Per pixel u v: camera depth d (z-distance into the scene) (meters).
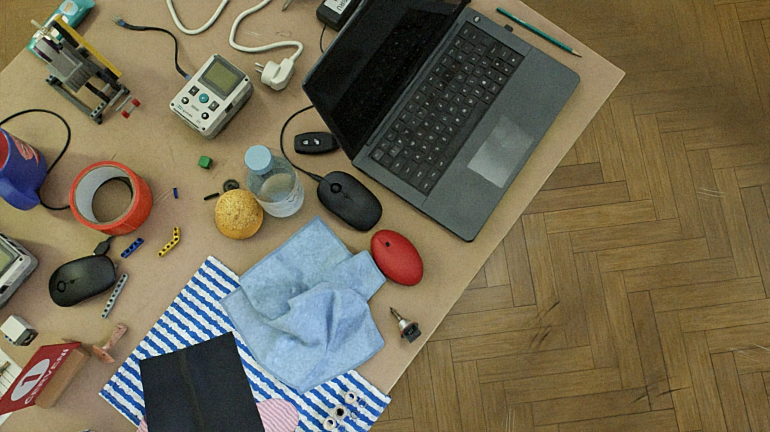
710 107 1.768
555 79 1.002
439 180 0.969
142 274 0.956
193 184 0.984
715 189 1.720
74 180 0.929
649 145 1.746
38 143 0.999
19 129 1.004
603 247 1.688
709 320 1.648
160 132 1.002
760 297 1.660
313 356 0.912
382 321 0.940
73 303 0.932
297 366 0.910
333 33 1.036
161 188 0.983
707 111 1.766
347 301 0.899
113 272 0.937
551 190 1.721
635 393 1.611
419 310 0.943
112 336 0.919
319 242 0.962
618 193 1.719
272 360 0.911
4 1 1.842
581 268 1.677
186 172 0.988
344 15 1.012
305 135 0.990
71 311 0.945
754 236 1.693
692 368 1.624
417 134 0.985
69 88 1.018
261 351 0.919
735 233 1.695
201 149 0.996
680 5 1.832
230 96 0.959
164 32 1.037
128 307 0.946
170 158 0.993
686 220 1.703
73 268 0.931
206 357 0.924
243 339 0.929
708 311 1.653
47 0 1.843
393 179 0.970
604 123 1.760
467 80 1.004
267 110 1.009
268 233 0.968
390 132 0.986
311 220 0.970
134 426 0.911
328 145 0.986
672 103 1.771
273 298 0.934
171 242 0.961
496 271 1.676
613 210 1.709
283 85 1.001
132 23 1.041
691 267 1.677
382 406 0.918
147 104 1.012
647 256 1.683
